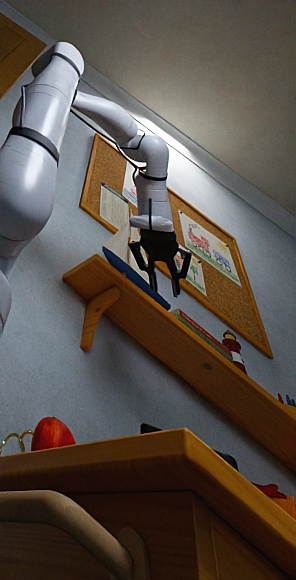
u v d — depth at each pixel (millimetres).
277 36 1641
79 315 884
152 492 288
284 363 1129
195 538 245
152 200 734
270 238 1751
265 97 1761
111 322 916
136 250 761
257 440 866
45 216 329
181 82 1903
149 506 283
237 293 1263
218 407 878
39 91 521
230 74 1787
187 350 847
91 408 734
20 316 805
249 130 1854
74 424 696
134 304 861
